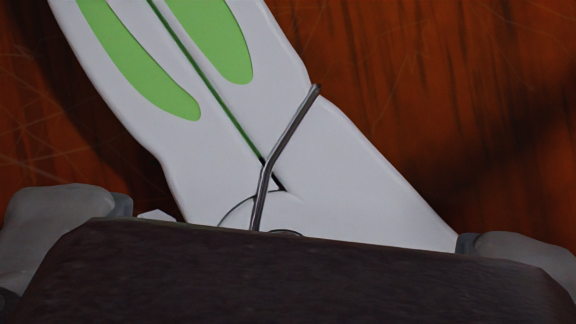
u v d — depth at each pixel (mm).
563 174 189
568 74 188
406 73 187
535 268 62
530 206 189
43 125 183
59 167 183
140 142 173
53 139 183
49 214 152
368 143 176
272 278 56
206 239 60
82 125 183
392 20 186
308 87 174
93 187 161
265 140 174
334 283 56
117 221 61
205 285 55
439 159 187
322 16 185
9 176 183
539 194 189
